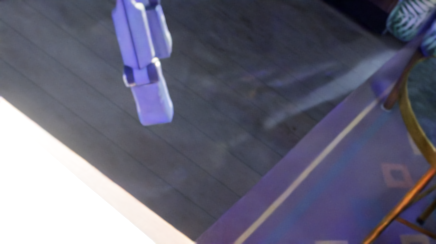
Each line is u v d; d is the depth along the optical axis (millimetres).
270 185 2409
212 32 2793
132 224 901
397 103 2975
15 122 926
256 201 2341
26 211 831
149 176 2239
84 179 914
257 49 2838
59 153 924
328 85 2875
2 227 806
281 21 3018
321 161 2578
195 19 2802
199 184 2298
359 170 2628
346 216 2460
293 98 2740
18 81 2265
